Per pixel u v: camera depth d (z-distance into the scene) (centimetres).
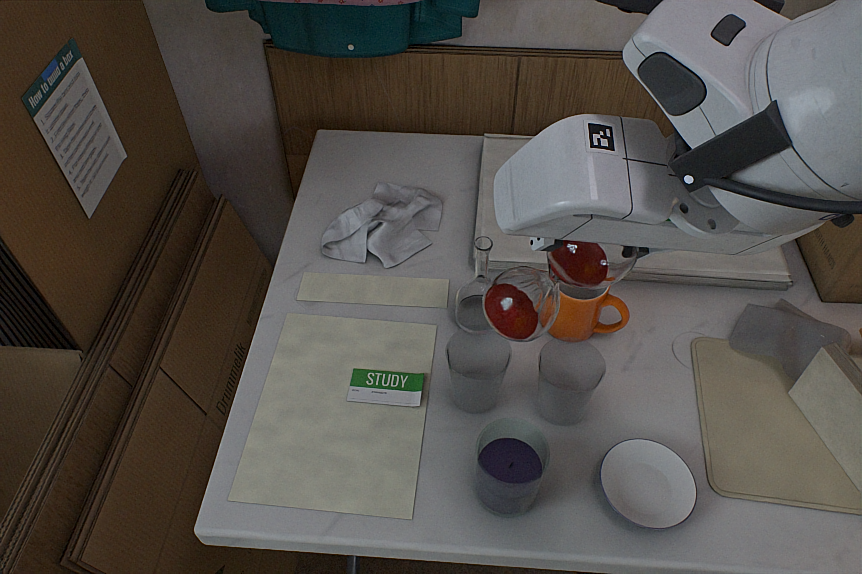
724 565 71.1
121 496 94.0
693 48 28.7
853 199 27.5
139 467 98.2
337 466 78.5
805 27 26.7
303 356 88.9
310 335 91.2
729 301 95.0
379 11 107.3
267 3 107.6
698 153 29.1
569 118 33.0
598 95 120.1
